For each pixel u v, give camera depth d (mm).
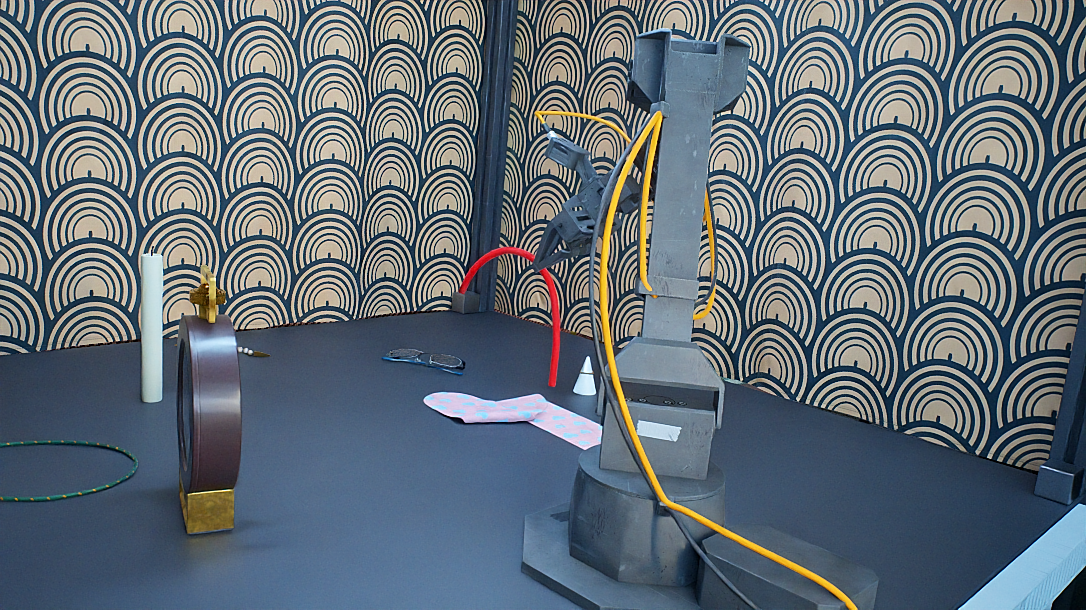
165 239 1275
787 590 602
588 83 1519
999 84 1049
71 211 1185
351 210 1487
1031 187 1035
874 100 1162
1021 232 1046
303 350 1305
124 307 1264
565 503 821
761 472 972
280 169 1394
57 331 1198
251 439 935
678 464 712
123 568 656
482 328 1555
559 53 1555
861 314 1201
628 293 1478
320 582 661
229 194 1342
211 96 1291
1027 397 1057
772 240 1289
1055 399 1040
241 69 1313
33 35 1108
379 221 1550
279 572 670
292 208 1426
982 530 868
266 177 1372
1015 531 873
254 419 996
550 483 889
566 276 1597
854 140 1184
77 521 722
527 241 1650
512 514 809
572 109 1550
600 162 1515
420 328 1512
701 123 715
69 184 1176
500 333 1529
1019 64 1032
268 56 1335
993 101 1055
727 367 1363
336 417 1027
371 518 775
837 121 1195
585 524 703
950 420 1116
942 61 1097
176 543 700
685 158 715
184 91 1255
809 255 1237
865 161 1177
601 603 649
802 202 1238
